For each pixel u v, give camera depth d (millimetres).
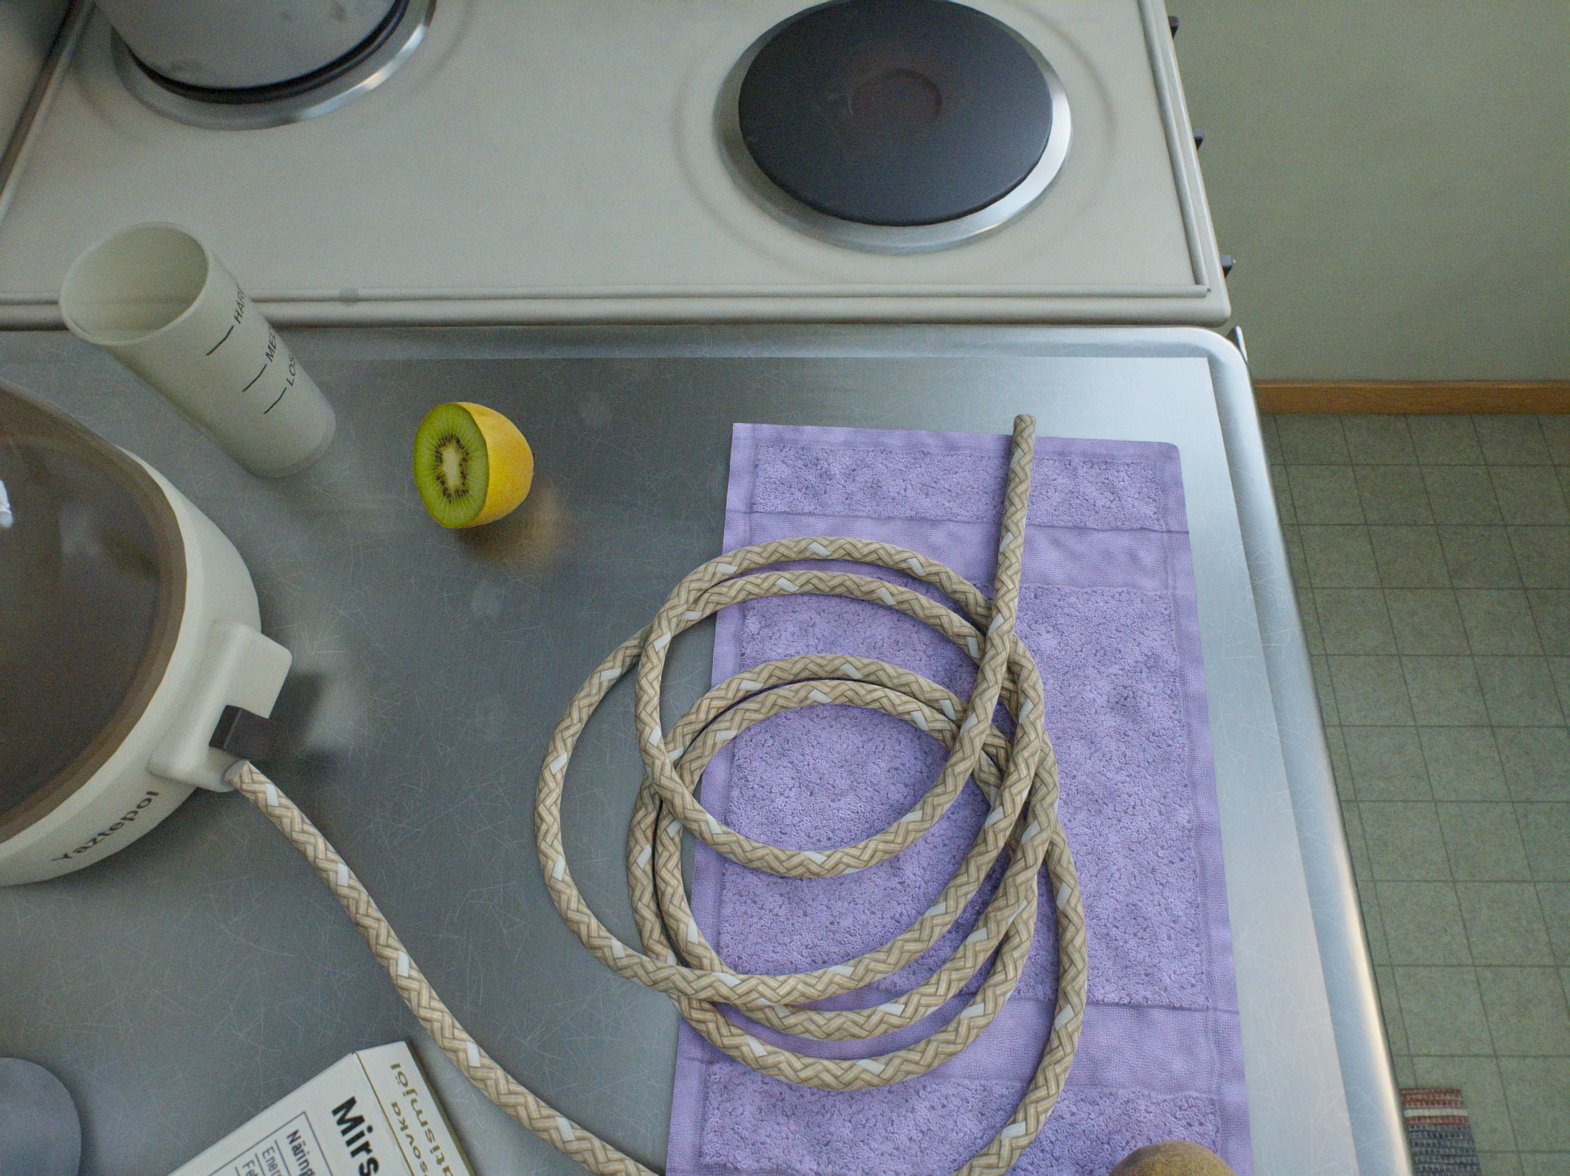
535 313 392
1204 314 385
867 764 310
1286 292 1154
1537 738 1203
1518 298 1156
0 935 299
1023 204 402
